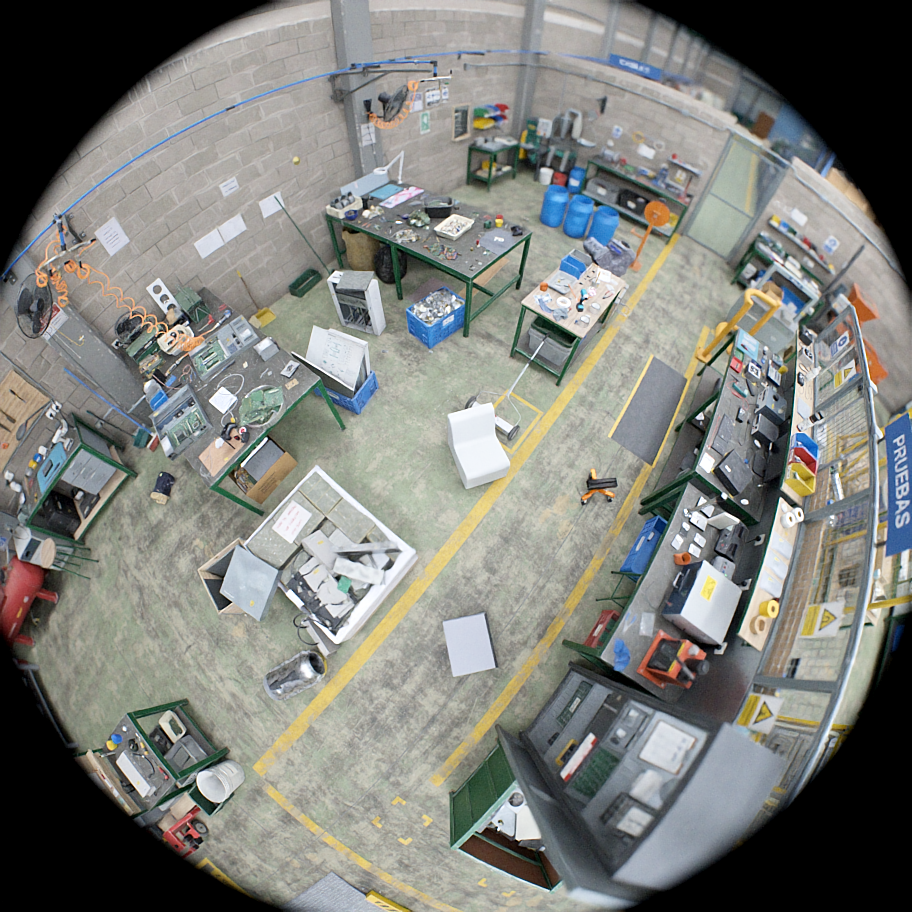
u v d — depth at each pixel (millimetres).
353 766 2161
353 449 3315
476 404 3417
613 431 3445
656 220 3923
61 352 1995
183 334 2472
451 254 3246
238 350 2698
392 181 4030
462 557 2918
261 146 2603
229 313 2958
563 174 5545
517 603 2763
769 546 1640
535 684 2484
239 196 2830
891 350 3262
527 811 1697
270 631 2595
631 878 611
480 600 2771
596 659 2558
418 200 3773
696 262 4945
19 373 1747
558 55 3789
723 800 717
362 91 2755
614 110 4181
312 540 2436
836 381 1882
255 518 3002
